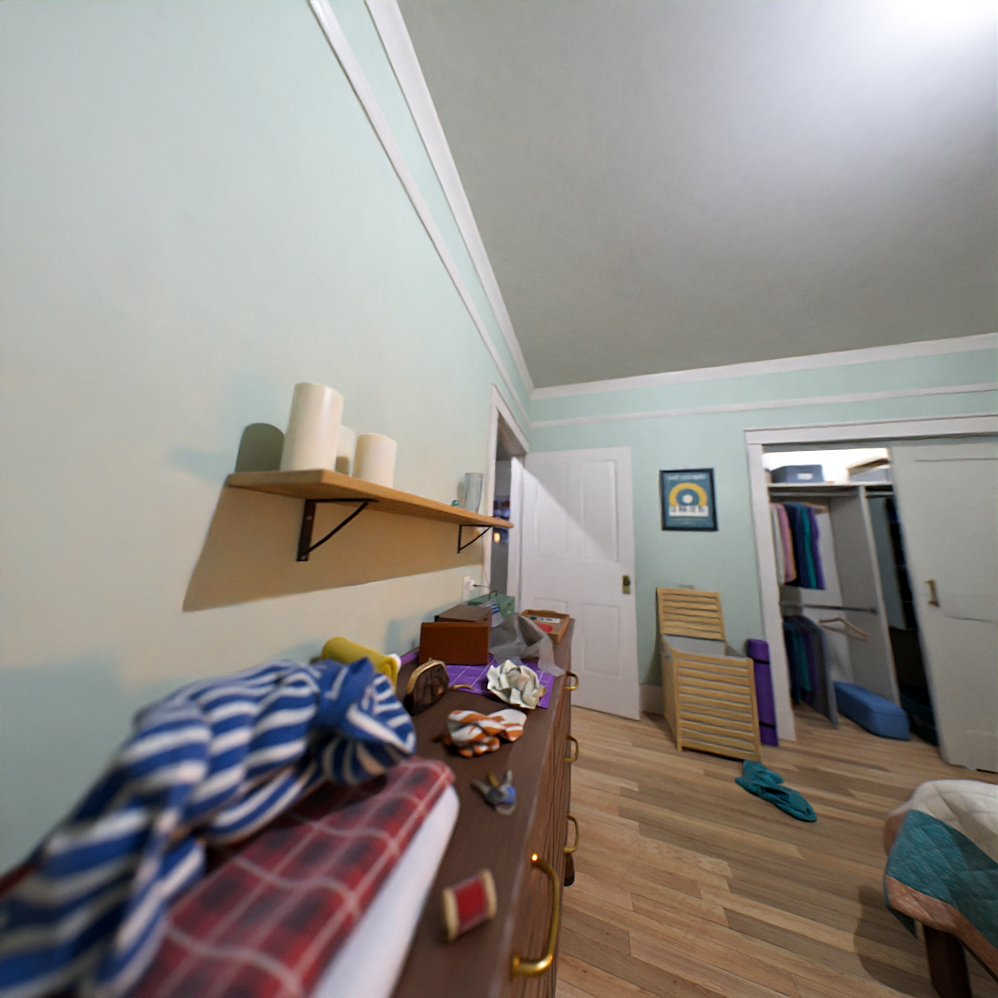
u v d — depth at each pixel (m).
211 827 0.221
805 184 1.135
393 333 0.853
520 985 0.347
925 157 1.043
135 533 0.365
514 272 1.557
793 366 2.167
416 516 0.909
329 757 0.291
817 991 0.778
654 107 0.952
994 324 1.764
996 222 1.233
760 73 0.875
